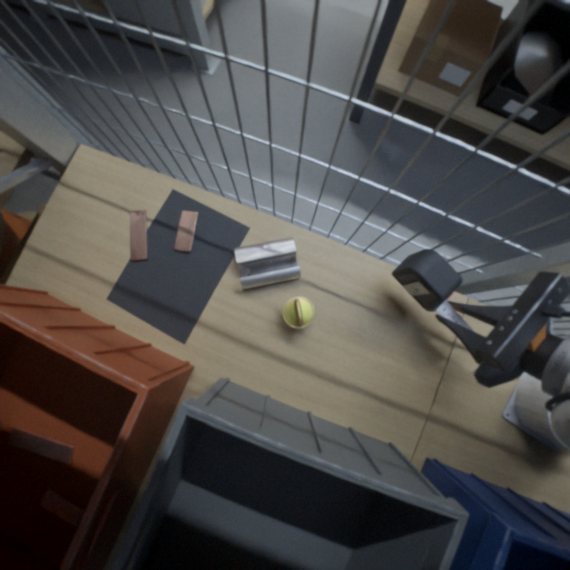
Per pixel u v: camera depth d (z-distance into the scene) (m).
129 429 0.301
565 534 0.352
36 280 0.523
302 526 0.465
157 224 0.538
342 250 0.534
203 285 0.523
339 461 0.313
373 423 0.494
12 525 0.459
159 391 0.366
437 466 0.452
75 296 0.519
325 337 0.513
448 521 0.303
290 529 0.464
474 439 0.490
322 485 0.474
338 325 0.516
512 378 0.347
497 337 0.304
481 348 0.309
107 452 0.478
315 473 0.477
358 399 0.499
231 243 0.534
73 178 0.550
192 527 0.463
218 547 0.459
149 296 0.520
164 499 0.382
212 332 0.513
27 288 0.470
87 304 0.518
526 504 0.427
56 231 0.536
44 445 0.474
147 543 0.385
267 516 0.467
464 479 0.435
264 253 0.501
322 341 0.512
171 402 0.450
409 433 0.492
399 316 0.518
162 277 0.525
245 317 0.517
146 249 0.527
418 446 0.489
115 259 0.529
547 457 0.486
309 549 0.460
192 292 0.522
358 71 0.275
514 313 0.308
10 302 0.364
